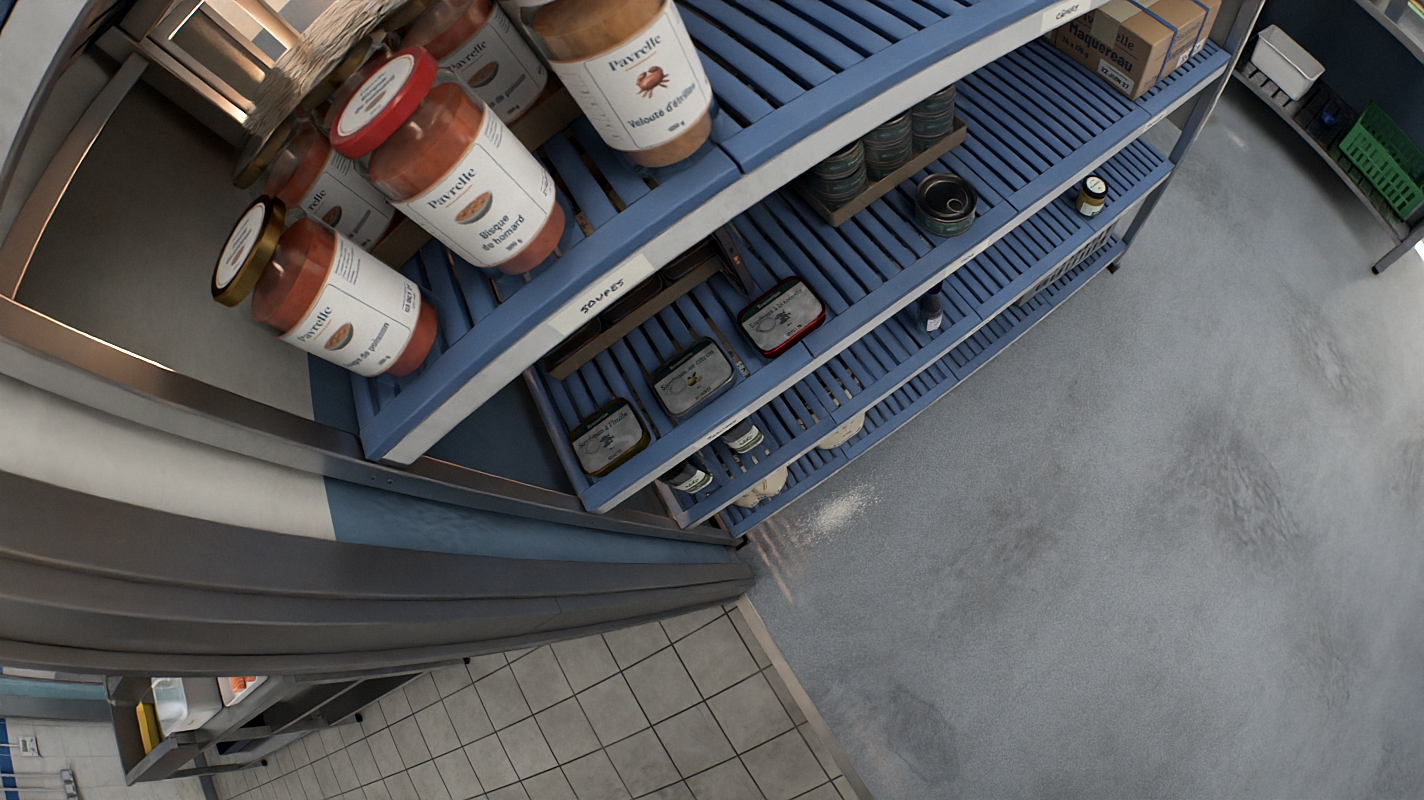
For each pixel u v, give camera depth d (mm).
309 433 334
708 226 384
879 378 1023
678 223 366
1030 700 1171
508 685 1628
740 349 717
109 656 159
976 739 1184
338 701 1594
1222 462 1157
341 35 304
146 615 167
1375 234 1037
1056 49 709
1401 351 919
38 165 162
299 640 287
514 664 1645
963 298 1018
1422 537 735
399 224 396
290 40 624
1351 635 800
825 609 1427
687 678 1476
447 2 319
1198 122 787
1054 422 1376
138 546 179
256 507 292
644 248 369
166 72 296
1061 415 1374
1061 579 1247
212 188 377
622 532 909
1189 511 1162
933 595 1350
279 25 588
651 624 1558
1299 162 1235
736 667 1447
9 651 93
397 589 368
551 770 1492
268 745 1656
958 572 1347
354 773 1699
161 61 284
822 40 364
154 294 268
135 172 272
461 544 502
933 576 1365
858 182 673
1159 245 1393
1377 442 916
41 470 136
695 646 1500
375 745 1709
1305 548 968
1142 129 651
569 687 1567
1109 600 1181
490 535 559
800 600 1455
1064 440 1352
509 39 337
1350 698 729
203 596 211
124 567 164
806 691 1369
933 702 1256
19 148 77
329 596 305
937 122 649
